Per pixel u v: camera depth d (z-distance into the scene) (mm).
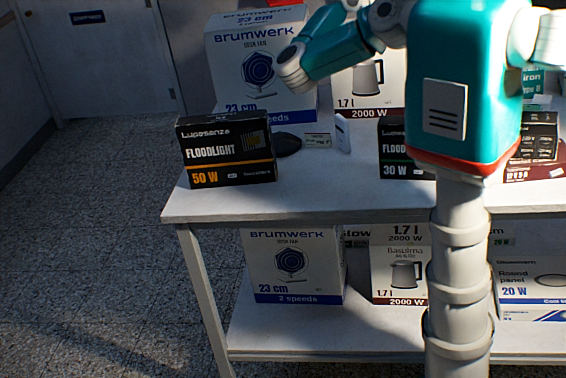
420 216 1422
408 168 1451
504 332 1713
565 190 1352
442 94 1032
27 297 2505
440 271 1271
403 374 1934
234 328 1871
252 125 1455
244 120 1449
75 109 3726
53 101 3708
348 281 1971
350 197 1444
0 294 2546
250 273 1879
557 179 1389
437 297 1297
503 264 1872
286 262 1826
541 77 1673
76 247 2746
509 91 1037
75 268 2620
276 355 1783
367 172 1522
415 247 1716
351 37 1131
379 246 1735
